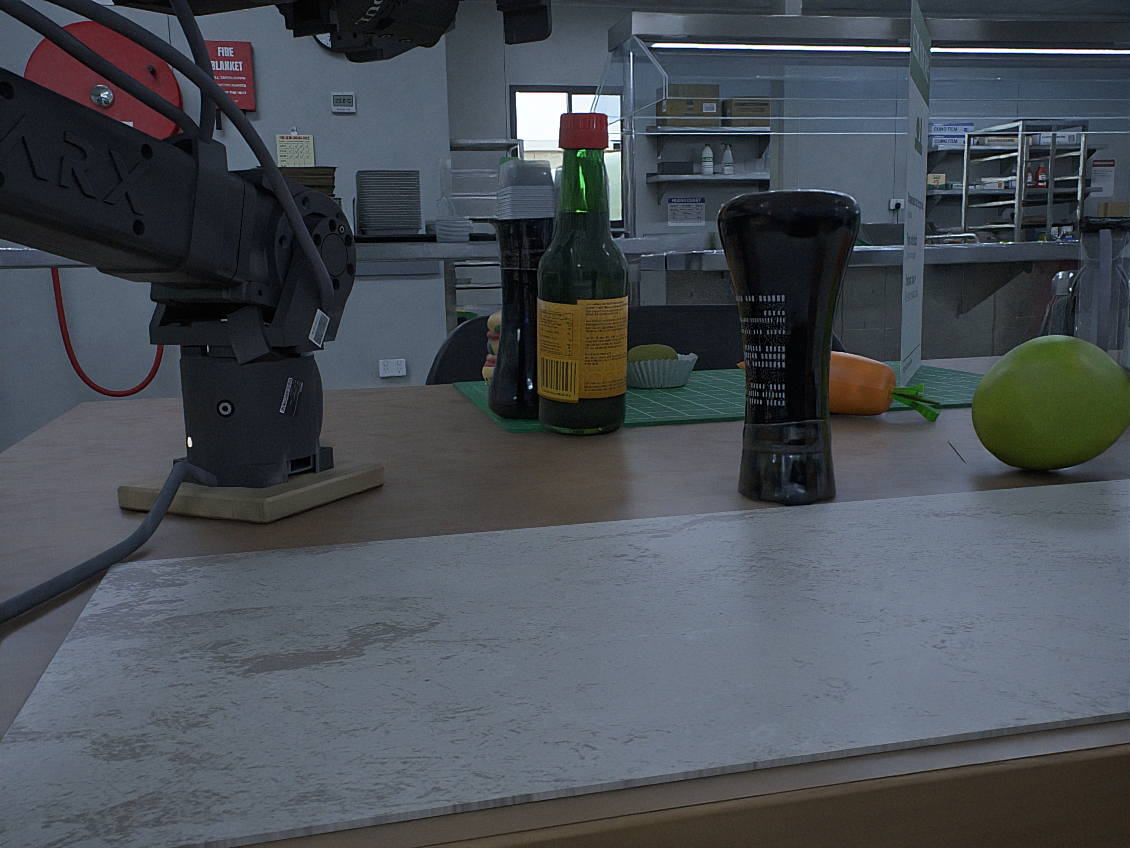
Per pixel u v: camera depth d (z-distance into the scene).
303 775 0.229
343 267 0.509
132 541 0.415
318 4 0.539
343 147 4.607
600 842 0.210
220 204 0.451
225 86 4.420
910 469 0.547
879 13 8.283
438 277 4.780
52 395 4.479
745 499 0.488
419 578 0.370
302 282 0.483
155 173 0.421
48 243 0.413
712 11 7.977
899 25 2.960
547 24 0.617
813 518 0.441
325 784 0.224
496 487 0.527
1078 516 0.435
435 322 4.806
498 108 7.712
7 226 0.390
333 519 0.468
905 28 2.965
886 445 0.618
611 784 0.222
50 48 4.121
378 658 0.295
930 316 2.842
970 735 0.242
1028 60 3.321
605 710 0.257
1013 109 8.667
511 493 0.512
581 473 0.557
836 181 8.401
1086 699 0.259
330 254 0.500
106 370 4.514
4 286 4.380
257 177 0.474
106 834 0.208
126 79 0.397
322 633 0.317
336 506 0.494
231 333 0.480
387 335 4.764
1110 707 0.254
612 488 0.518
